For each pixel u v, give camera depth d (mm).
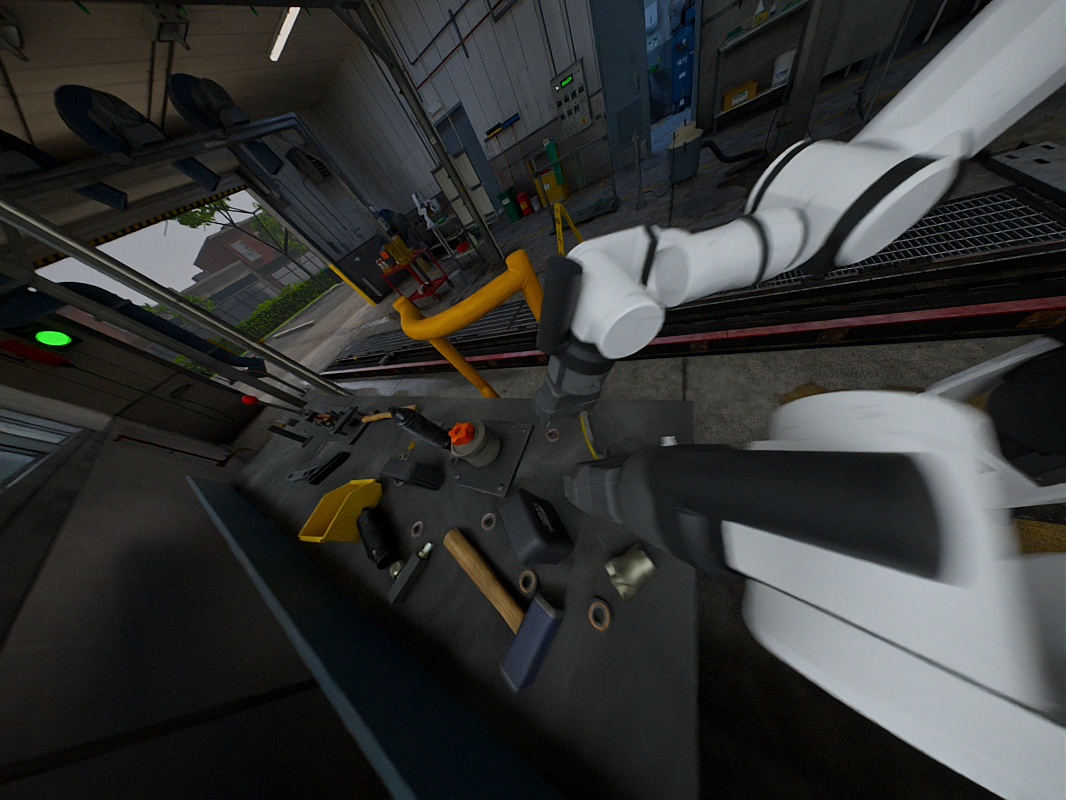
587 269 224
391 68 2848
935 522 63
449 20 4076
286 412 4268
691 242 224
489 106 4847
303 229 5581
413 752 235
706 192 2874
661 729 243
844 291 1366
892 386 1057
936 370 1030
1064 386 257
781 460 86
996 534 78
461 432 452
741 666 780
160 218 4007
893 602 75
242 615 563
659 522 156
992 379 325
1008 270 1117
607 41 3848
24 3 2028
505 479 484
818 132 2661
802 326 1252
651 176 4018
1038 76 173
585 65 4106
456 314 822
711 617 868
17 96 2511
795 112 2322
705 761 599
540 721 279
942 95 191
